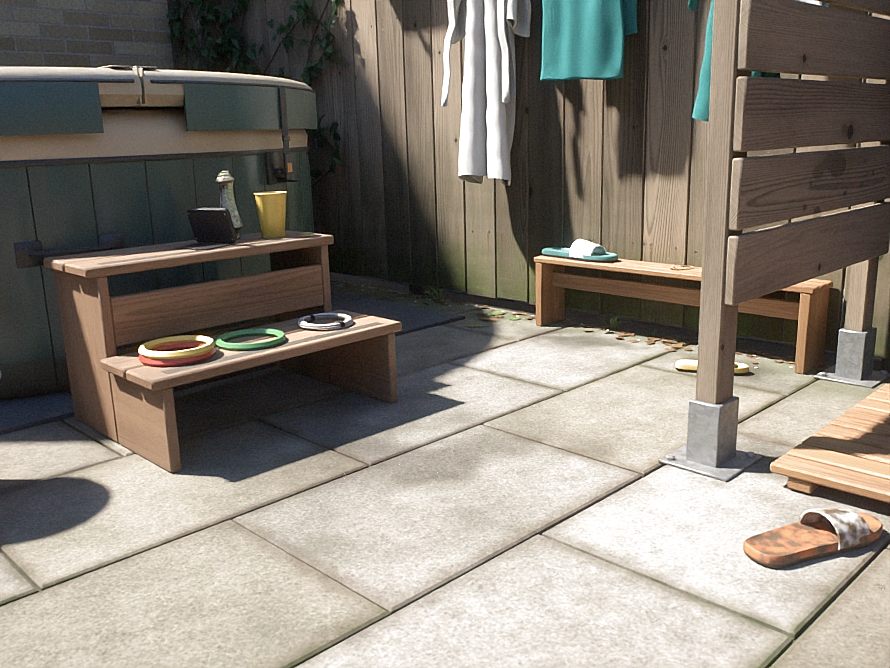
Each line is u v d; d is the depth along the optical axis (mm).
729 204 1385
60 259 1729
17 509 1411
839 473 1355
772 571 1149
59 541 1293
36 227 1872
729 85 1342
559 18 2354
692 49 2212
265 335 1788
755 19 1312
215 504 1409
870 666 941
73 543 1286
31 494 1470
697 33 2194
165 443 1534
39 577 1187
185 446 1680
